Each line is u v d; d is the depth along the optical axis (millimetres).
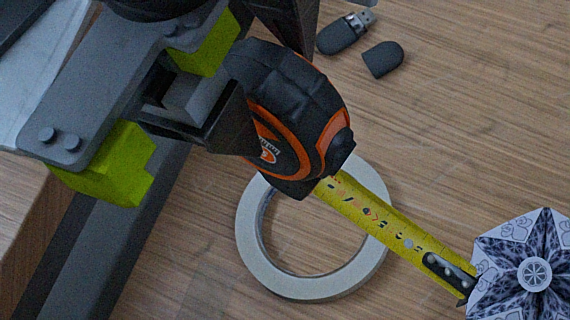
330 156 426
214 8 347
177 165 848
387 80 749
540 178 705
